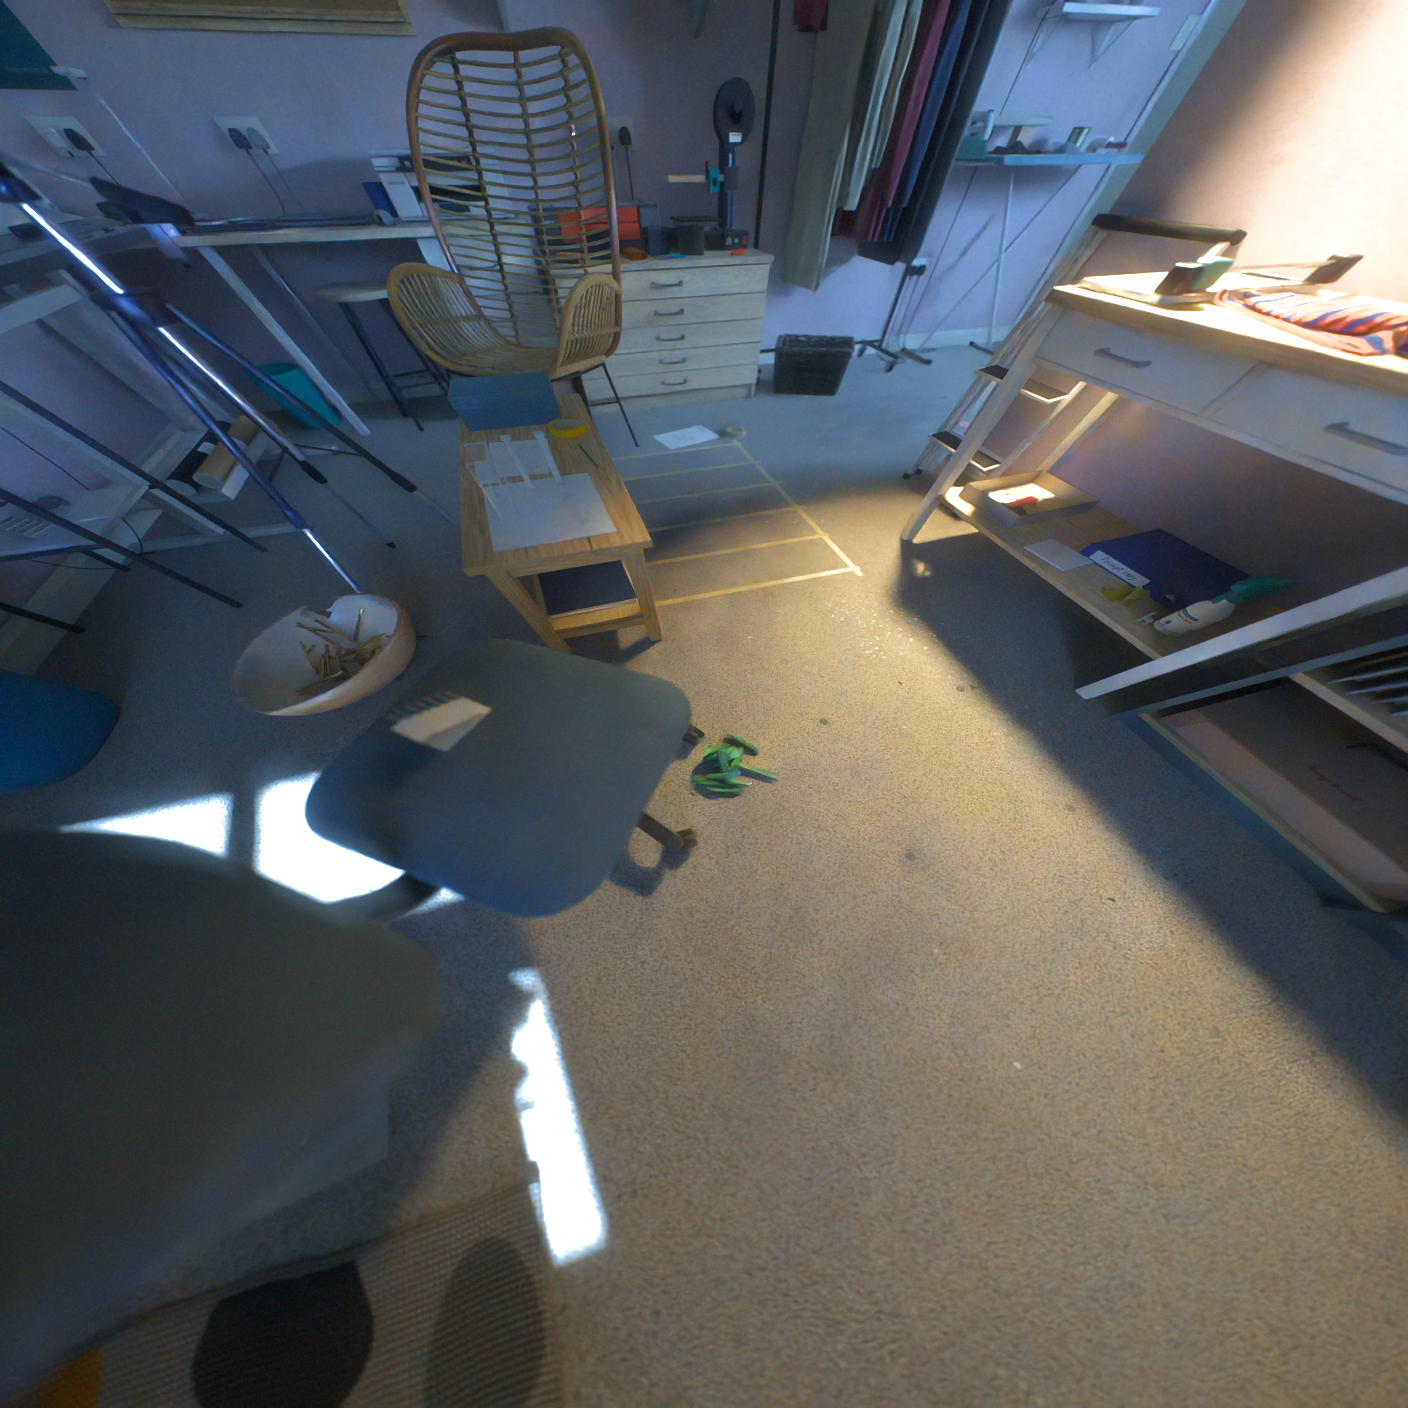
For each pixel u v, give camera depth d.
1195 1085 0.597
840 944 0.704
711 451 1.824
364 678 0.889
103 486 1.400
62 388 1.386
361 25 1.266
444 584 1.284
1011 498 1.190
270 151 1.432
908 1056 0.617
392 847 0.431
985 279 2.411
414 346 1.846
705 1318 0.481
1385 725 0.603
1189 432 0.980
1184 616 0.825
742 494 1.600
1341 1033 0.631
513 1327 0.472
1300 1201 0.531
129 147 1.364
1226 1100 0.587
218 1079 0.150
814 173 1.714
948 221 2.108
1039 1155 0.557
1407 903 0.673
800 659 1.090
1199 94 0.807
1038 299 1.114
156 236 1.255
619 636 1.145
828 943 0.705
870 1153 0.559
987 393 2.220
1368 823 0.685
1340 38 0.666
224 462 1.368
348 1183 0.545
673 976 0.678
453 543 1.415
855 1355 0.466
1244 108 0.767
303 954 0.231
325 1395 0.449
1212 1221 0.522
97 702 0.953
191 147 1.391
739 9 1.408
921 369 2.457
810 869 0.776
